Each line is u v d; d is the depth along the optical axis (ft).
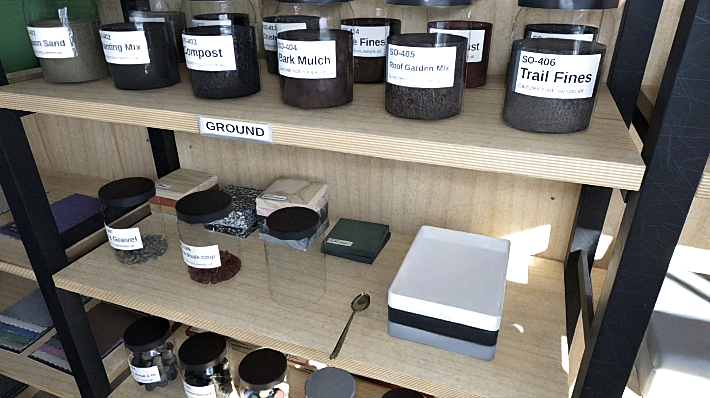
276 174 3.201
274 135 1.694
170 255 2.800
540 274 2.618
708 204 2.335
